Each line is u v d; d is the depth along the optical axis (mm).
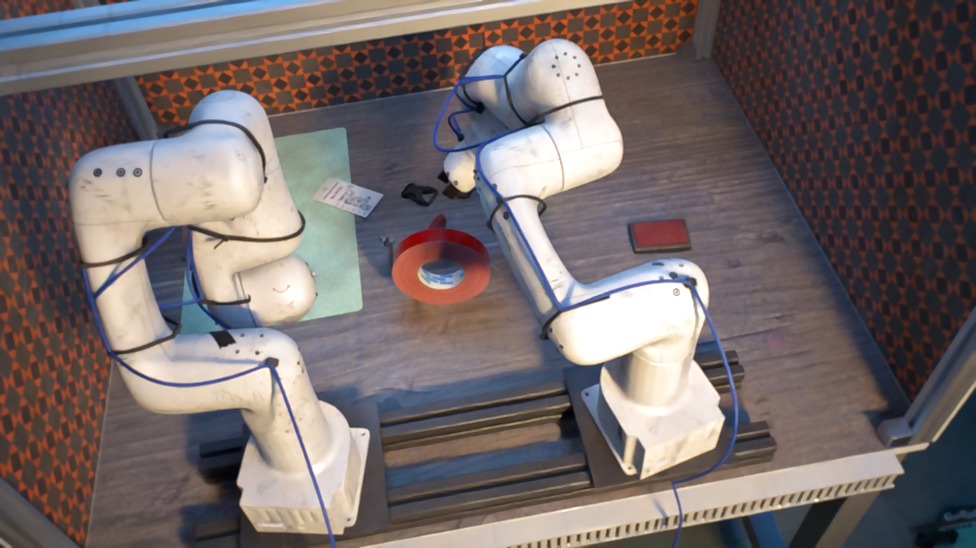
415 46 1500
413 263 1183
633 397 980
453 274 1239
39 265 1048
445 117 1531
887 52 1018
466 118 1526
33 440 961
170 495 1086
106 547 1047
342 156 1478
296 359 841
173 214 750
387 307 1260
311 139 1512
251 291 950
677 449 982
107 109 1380
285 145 1506
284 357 828
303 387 867
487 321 1232
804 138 1269
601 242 1315
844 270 1215
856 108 1109
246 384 818
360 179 1441
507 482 1032
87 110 1292
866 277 1156
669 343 884
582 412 1073
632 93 1541
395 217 1378
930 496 1874
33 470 950
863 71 1077
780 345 1173
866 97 1080
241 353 818
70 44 458
